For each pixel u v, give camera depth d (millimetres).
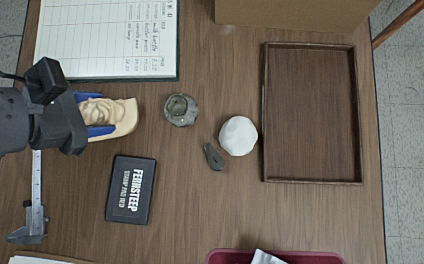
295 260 467
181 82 532
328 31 541
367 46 540
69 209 492
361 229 477
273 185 493
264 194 491
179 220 485
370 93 522
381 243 472
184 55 542
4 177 505
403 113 1308
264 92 504
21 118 339
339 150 498
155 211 489
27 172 506
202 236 480
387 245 1200
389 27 1178
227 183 496
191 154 506
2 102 326
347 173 490
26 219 481
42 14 548
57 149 513
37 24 562
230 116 518
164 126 517
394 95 1325
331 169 492
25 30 560
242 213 486
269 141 503
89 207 492
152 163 487
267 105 516
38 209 487
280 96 518
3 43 1414
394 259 1189
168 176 500
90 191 497
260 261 424
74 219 489
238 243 477
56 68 329
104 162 506
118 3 549
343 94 517
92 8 548
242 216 485
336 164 493
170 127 516
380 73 1347
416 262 1186
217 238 479
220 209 488
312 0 457
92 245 480
